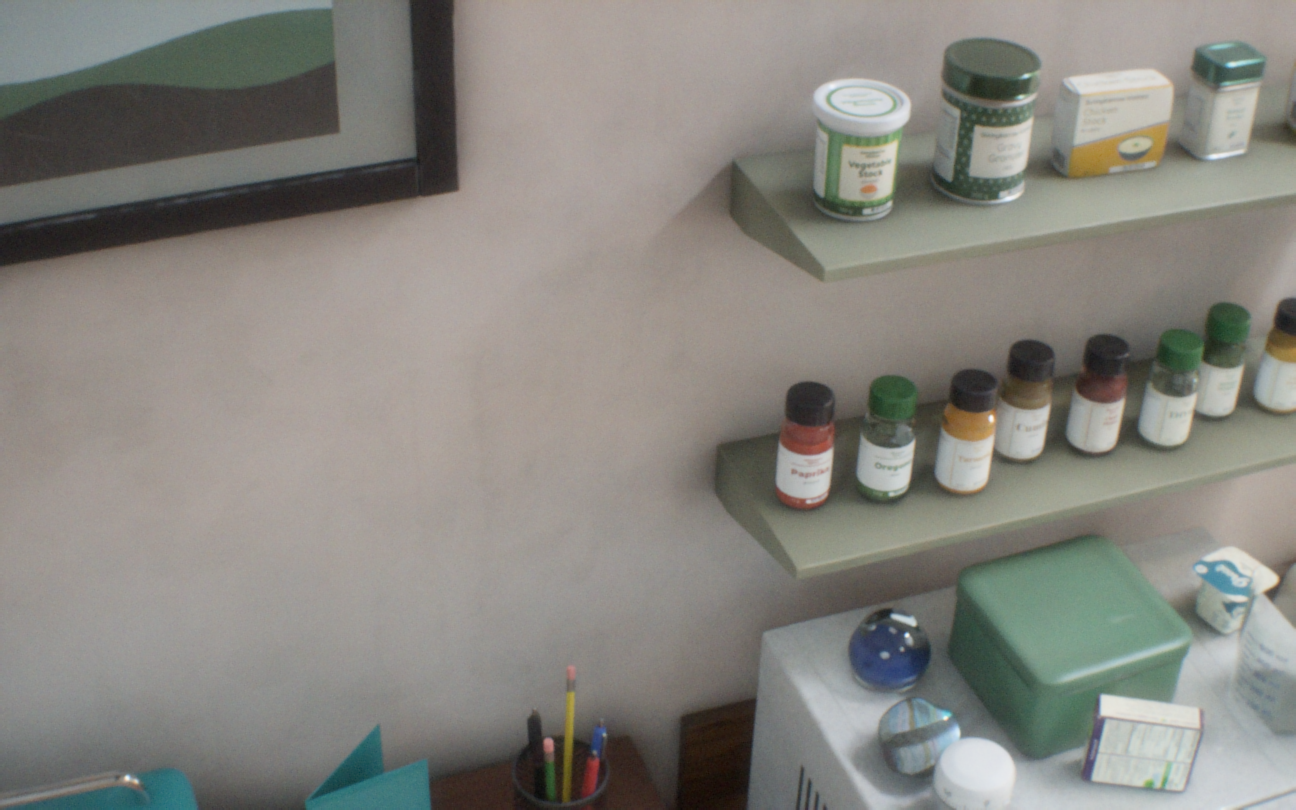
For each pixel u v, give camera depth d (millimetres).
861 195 1349
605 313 1484
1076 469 1571
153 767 1596
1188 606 1654
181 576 1493
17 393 1352
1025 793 1471
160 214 1283
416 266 1404
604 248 1449
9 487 1394
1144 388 1671
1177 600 1661
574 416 1531
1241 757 1499
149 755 1587
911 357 1614
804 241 1340
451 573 1582
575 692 1709
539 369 1493
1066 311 1644
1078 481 1558
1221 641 1616
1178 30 1510
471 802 1663
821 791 1555
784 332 1553
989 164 1366
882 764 1498
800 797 1606
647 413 1554
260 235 1346
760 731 1680
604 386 1524
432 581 1580
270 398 1427
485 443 1517
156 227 1288
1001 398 1555
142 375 1379
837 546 1487
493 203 1395
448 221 1391
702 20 1365
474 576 1592
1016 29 1458
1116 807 1457
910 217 1370
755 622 1733
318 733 1635
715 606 1705
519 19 1317
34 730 1531
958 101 1351
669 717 1768
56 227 1262
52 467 1397
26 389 1352
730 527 1656
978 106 1342
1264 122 1515
